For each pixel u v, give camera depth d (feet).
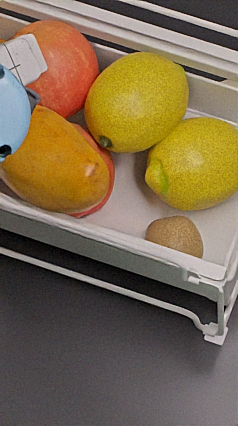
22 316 3.449
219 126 3.285
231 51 3.233
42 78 3.170
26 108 2.295
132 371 3.401
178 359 3.413
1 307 3.457
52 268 3.376
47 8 3.302
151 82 3.160
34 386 3.387
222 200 3.328
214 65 3.251
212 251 3.395
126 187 3.454
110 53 3.378
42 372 3.399
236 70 3.246
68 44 3.188
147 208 3.434
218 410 3.368
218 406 3.372
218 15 3.751
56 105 3.214
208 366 3.407
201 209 3.333
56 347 3.422
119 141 3.179
